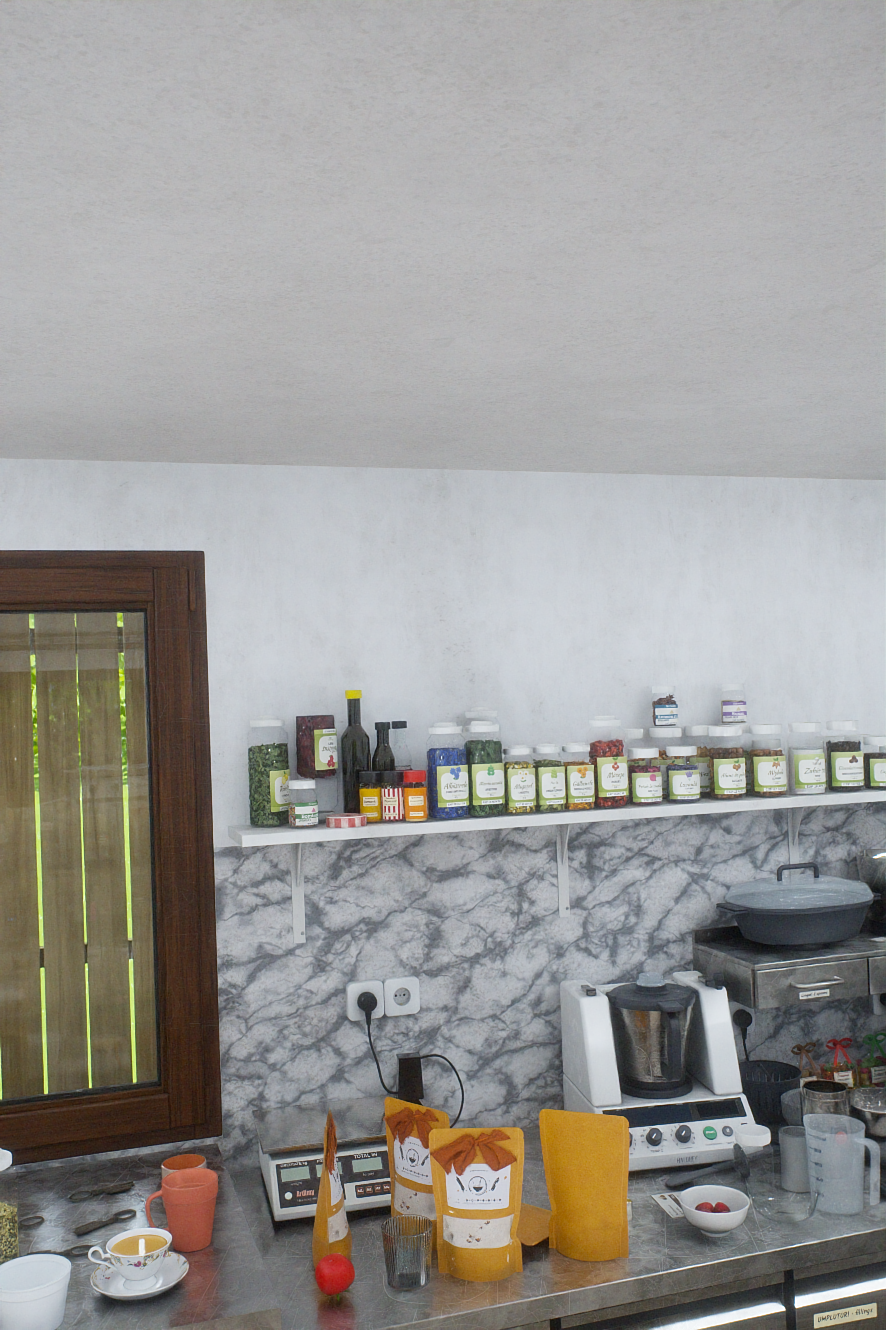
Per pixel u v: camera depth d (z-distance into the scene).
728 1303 2.128
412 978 2.669
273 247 1.355
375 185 1.199
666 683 2.903
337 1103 2.587
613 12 0.905
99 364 1.799
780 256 1.439
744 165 1.181
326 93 1.012
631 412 2.237
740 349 1.837
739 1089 2.585
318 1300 1.996
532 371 1.923
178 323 1.616
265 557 2.615
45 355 1.743
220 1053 2.557
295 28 0.912
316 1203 2.291
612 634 2.862
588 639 2.843
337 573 2.663
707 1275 2.078
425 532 2.727
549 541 2.819
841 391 2.129
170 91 1.000
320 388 1.984
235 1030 2.568
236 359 1.797
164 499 2.553
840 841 3.038
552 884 2.797
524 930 2.773
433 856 2.712
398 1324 1.912
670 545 2.915
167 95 1.006
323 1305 1.979
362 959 2.656
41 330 1.626
